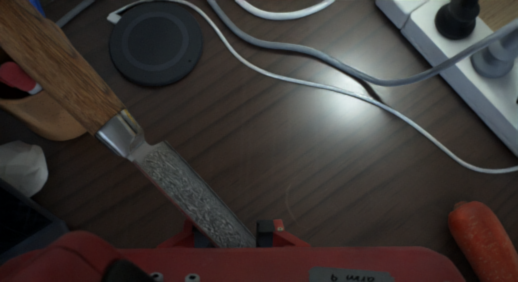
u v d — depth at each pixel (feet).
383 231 1.368
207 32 1.583
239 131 1.469
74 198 1.405
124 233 1.371
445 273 0.658
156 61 1.518
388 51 1.556
